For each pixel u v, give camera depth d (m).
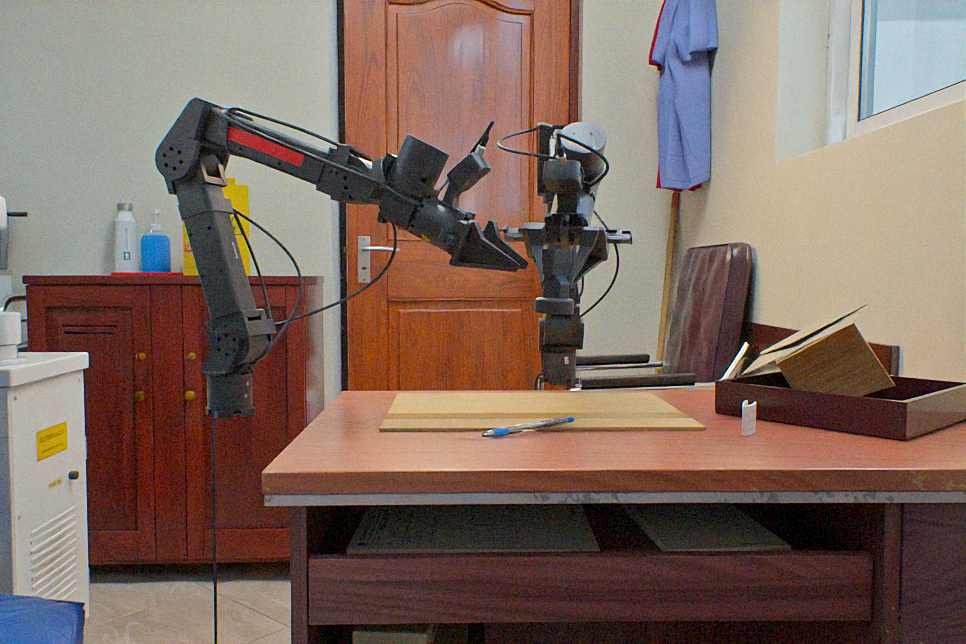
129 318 2.386
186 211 1.109
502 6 2.823
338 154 1.044
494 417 1.094
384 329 2.788
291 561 0.860
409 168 1.024
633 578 0.869
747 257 2.087
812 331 1.182
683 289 2.441
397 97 2.757
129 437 2.407
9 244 2.706
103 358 2.385
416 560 0.862
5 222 1.107
